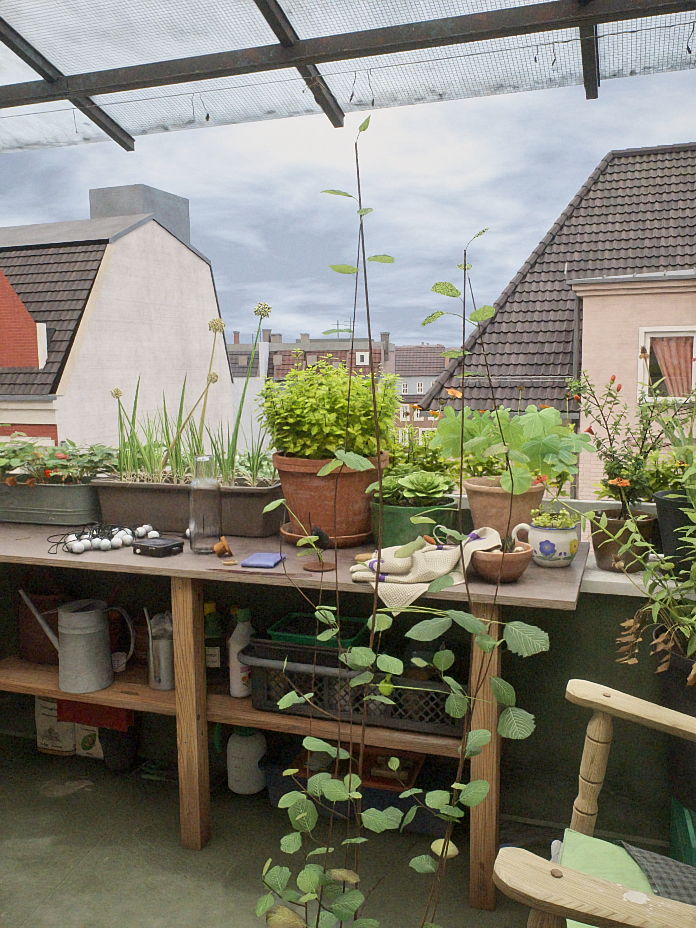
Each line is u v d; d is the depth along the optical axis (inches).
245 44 96.94
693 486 75.80
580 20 83.65
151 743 106.26
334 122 109.66
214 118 113.72
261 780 97.39
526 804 90.46
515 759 90.26
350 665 38.18
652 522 85.74
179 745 85.09
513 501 84.12
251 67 95.85
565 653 87.01
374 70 100.10
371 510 88.38
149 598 103.65
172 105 111.27
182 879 81.14
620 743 86.24
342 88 104.36
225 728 102.24
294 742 99.22
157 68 100.04
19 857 85.10
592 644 85.96
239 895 78.58
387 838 87.74
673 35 89.77
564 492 100.14
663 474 96.54
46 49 100.84
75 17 94.34
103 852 85.81
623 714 55.41
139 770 102.73
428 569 74.11
